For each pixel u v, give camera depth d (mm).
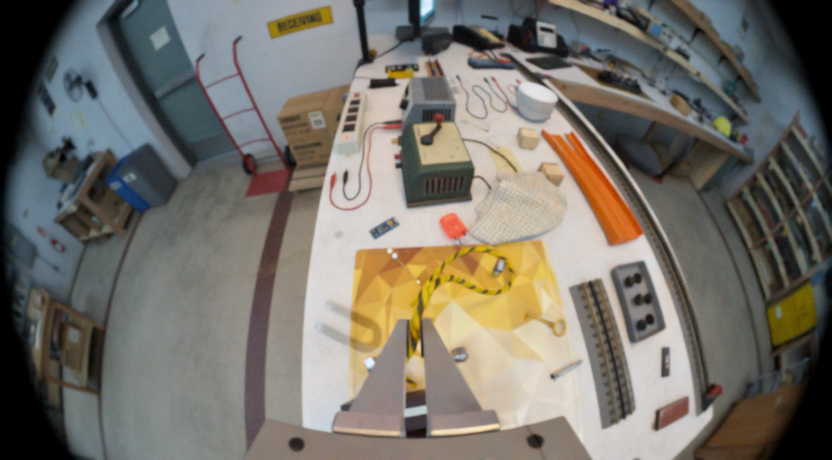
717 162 1368
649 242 386
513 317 325
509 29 1051
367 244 397
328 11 1019
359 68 840
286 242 1437
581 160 511
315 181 1613
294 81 1395
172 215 1594
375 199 450
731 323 873
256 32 1001
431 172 371
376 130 574
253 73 1248
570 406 244
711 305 1027
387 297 345
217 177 1832
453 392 101
